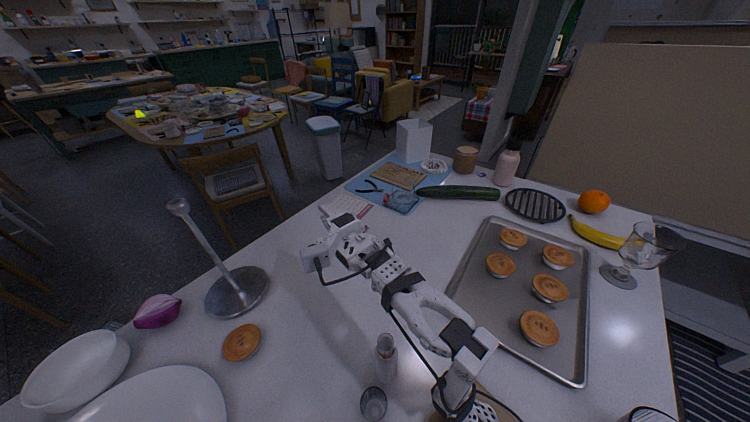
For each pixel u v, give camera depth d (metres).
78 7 4.160
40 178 2.868
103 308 1.570
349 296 0.590
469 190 0.841
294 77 3.985
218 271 0.659
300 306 0.574
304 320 0.548
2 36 3.748
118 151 3.388
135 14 4.663
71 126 3.276
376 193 0.915
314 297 0.591
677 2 3.854
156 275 1.755
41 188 2.699
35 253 1.865
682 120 0.876
